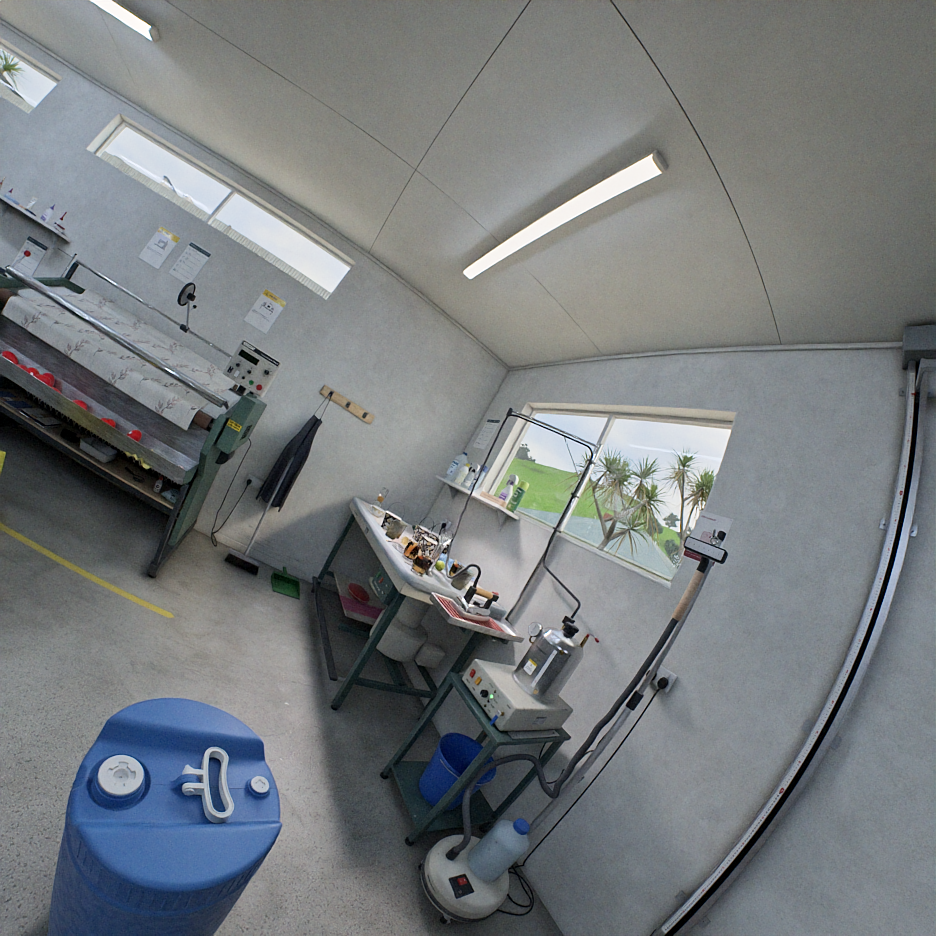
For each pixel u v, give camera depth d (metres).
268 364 1.631
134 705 0.385
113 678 0.819
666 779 0.792
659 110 0.648
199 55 0.922
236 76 1.035
